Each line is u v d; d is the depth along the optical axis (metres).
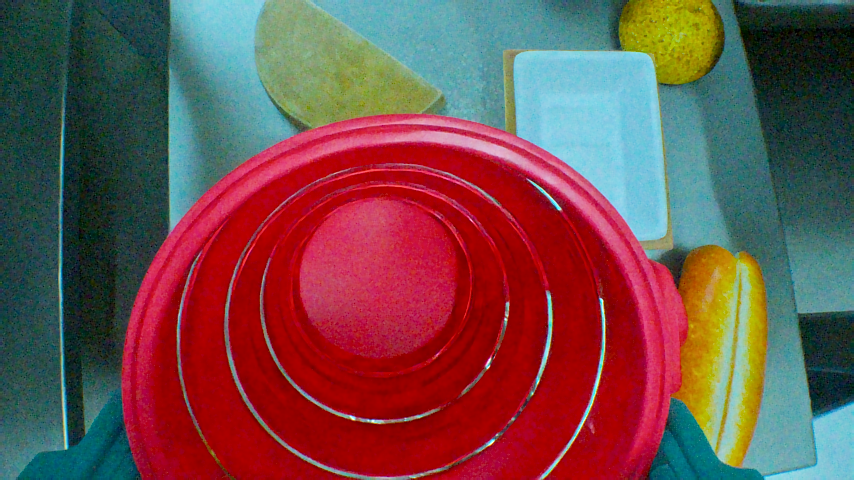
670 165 0.417
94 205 0.863
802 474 0.452
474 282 0.183
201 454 0.112
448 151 0.125
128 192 0.865
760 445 0.378
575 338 0.132
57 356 0.478
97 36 0.916
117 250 0.849
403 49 0.438
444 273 0.181
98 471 0.089
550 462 0.124
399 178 0.147
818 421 0.460
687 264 0.374
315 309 0.178
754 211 0.409
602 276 0.118
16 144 0.516
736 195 0.412
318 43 0.409
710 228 0.408
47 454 0.090
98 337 0.825
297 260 0.173
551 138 0.399
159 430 0.094
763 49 0.846
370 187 0.149
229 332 0.129
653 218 0.365
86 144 0.881
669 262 0.404
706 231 0.407
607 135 0.399
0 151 0.515
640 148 0.380
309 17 0.413
